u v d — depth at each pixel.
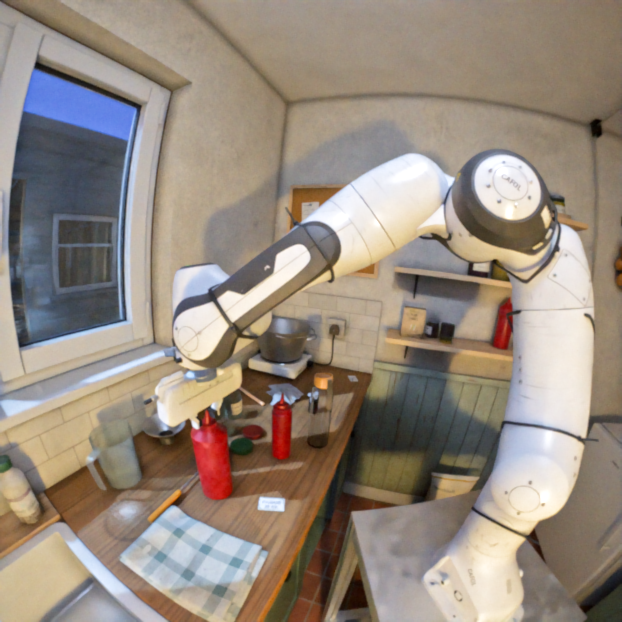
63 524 0.317
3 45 0.176
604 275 0.866
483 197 0.205
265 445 0.743
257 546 0.409
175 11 0.435
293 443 0.767
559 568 0.672
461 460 1.262
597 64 0.402
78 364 0.571
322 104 1.162
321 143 1.210
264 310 0.300
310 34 0.671
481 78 0.749
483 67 0.678
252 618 0.262
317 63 0.854
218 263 0.994
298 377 1.239
